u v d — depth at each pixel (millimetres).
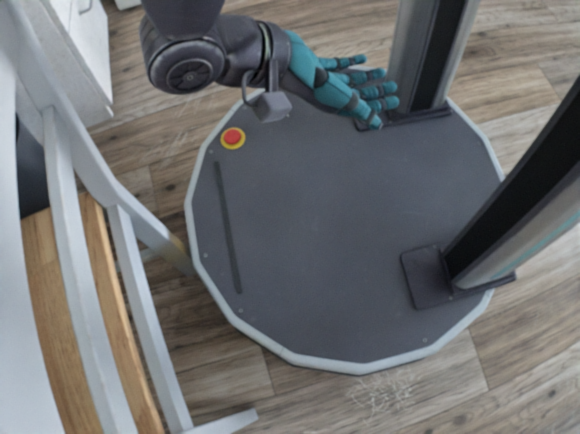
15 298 198
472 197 770
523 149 1077
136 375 510
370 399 893
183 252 877
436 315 701
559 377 859
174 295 1005
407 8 596
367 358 686
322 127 841
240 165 824
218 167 825
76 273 333
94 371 302
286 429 882
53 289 556
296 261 752
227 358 946
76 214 388
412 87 744
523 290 946
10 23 278
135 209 657
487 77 1167
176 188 1102
